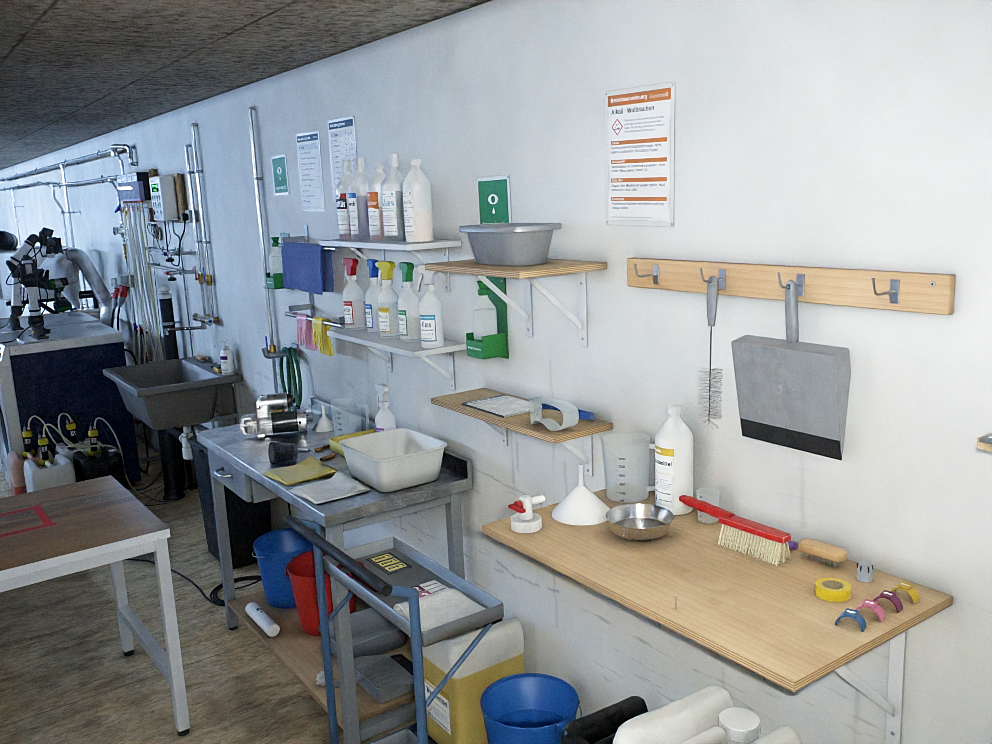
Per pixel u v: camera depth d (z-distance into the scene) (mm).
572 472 2502
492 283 2466
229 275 4681
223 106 4371
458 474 2979
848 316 1712
